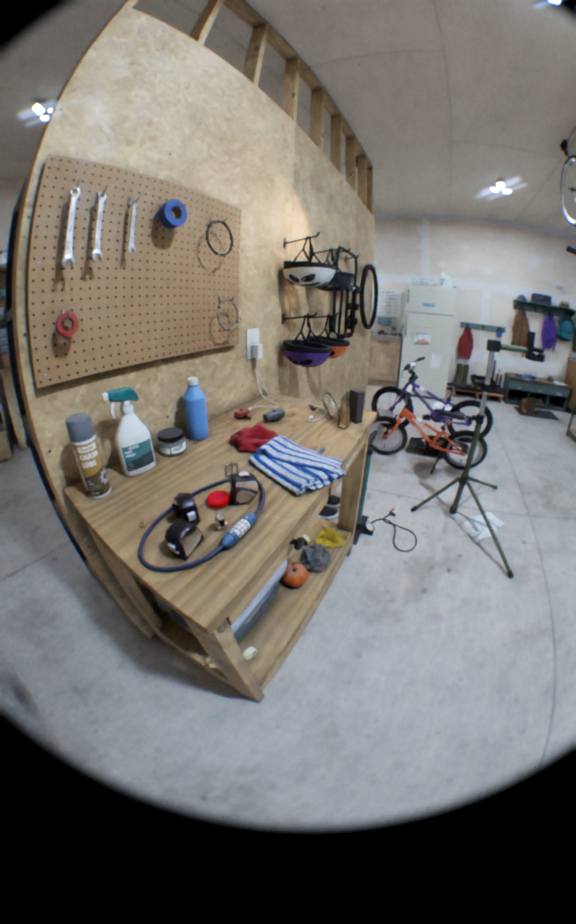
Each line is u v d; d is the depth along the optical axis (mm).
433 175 2660
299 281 1255
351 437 910
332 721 439
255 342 1217
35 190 309
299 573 941
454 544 1330
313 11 531
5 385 1640
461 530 1436
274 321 1342
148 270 661
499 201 2871
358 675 644
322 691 578
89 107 308
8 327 625
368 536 1470
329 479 661
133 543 399
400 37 684
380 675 632
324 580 978
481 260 3884
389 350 4412
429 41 655
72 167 357
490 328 4073
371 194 2776
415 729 349
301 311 1582
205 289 878
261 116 903
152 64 368
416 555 1290
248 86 758
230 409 1130
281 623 763
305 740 353
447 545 1331
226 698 510
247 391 1223
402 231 4355
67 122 283
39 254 371
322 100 1370
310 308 1683
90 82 255
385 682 596
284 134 1092
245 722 414
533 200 2461
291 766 229
